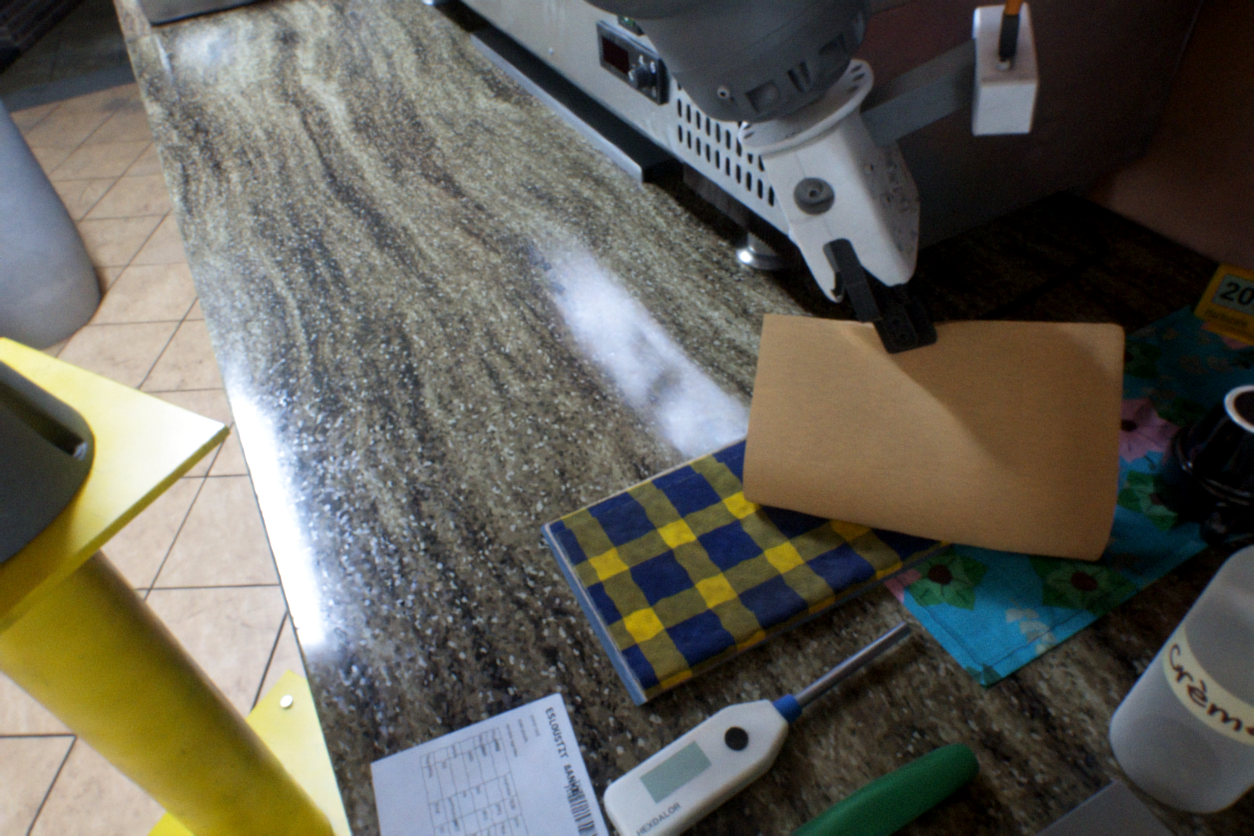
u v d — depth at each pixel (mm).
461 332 751
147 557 1730
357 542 585
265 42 1350
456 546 576
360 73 1222
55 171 3108
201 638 1576
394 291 807
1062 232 793
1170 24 661
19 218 2091
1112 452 480
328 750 477
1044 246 779
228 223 928
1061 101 652
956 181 649
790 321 559
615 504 583
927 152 613
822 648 499
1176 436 548
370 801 454
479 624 529
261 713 1441
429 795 453
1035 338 501
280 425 679
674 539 552
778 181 428
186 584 1672
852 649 497
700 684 488
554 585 546
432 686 500
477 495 608
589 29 780
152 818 1338
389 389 702
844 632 505
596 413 661
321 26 1386
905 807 409
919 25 537
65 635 763
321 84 1202
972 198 672
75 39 4200
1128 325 689
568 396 678
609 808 426
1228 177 708
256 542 1737
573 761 460
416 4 1432
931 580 526
